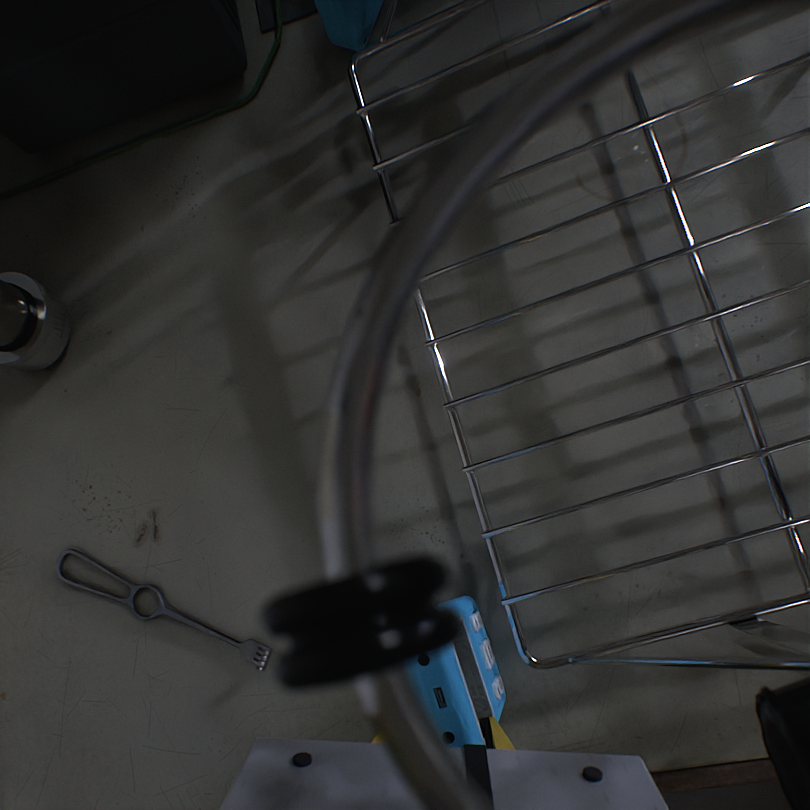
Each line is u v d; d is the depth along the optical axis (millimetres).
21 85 404
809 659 203
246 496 418
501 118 61
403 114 411
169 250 442
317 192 421
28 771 440
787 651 245
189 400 431
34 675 444
